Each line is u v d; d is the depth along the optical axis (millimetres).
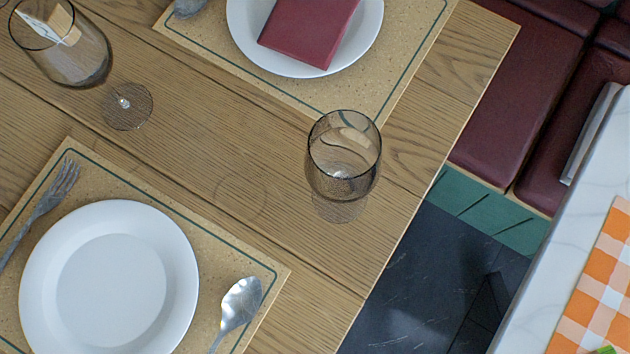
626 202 582
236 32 632
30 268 561
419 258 1313
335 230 585
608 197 585
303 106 623
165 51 655
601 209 582
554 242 574
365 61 637
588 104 915
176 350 551
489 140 903
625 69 931
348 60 616
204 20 660
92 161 613
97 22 669
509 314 558
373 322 1275
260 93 634
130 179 605
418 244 1323
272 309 564
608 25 960
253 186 602
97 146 622
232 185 603
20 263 582
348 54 620
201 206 598
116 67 650
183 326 539
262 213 593
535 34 956
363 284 568
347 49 624
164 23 660
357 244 580
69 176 603
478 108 920
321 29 620
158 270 565
